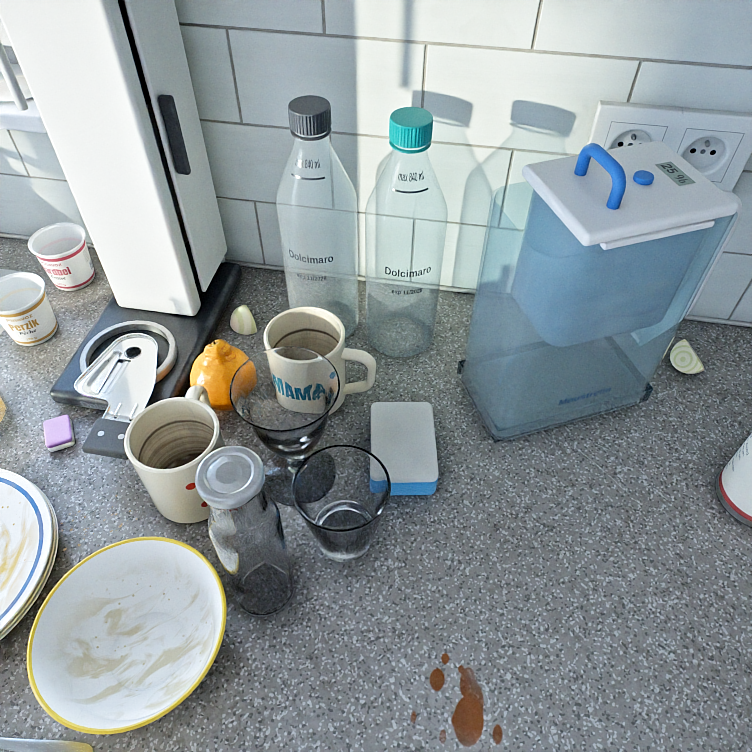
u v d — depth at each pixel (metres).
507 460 0.649
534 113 0.632
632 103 0.607
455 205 0.728
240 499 0.402
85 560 0.508
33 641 0.468
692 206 0.493
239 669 0.515
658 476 0.637
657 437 0.669
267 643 0.529
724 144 0.619
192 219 0.685
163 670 0.507
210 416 0.573
